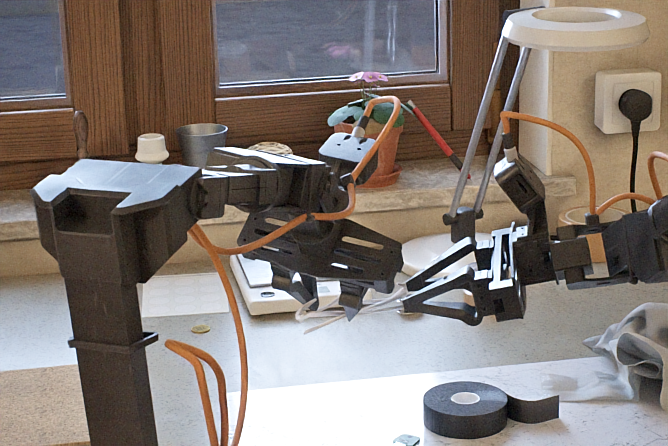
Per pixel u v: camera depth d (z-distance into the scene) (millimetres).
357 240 2046
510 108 1830
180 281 1911
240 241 1364
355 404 1530
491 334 1710
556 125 1361
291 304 1783
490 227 2076
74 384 1595
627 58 2040
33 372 1629
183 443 1458
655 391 1540
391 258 1329
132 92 2065
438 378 1588
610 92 2008
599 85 2027
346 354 1665
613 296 1819
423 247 1940
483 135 2175
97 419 983
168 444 1457
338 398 1545
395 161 2162
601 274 1896
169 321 1778
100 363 963
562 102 2041
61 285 1912
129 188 936
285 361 1650
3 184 2069
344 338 1711
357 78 2011
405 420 1490
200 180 964
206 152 1984
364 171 1355
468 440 1442
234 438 1123
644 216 1320
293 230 1320
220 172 1122
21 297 1873
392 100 1352
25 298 1869
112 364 959
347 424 1484
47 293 1884
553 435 1448
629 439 1435
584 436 1444
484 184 1904
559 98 2039
